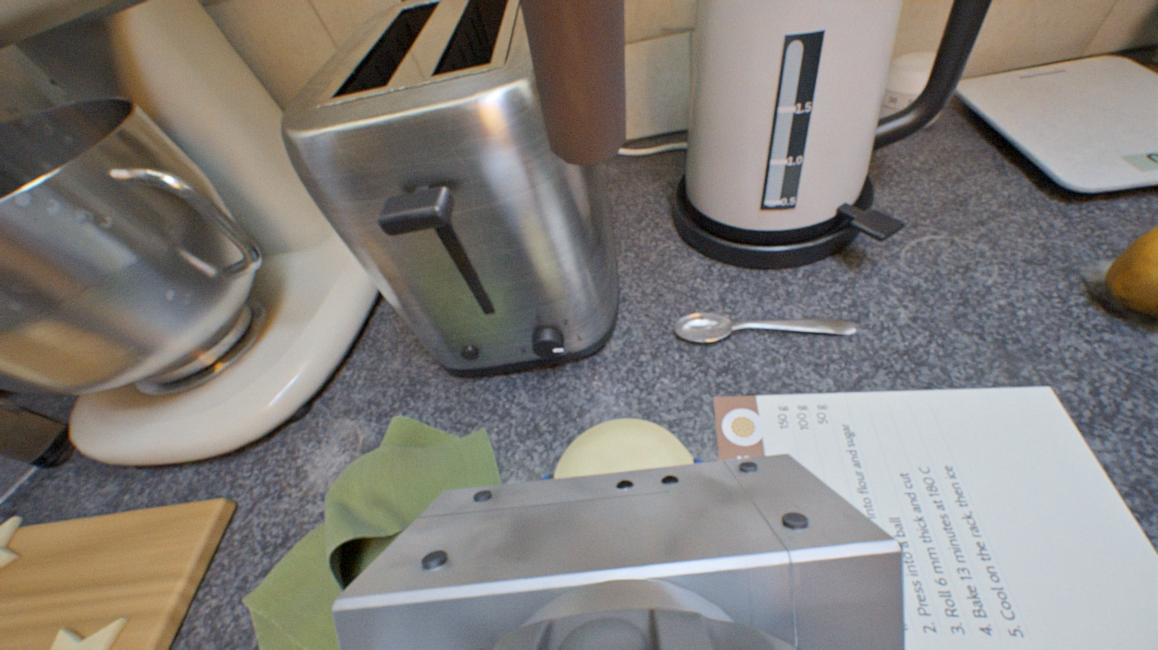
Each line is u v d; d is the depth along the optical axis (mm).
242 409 318
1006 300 308
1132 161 346
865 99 282
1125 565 206
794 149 294
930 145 432
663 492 129
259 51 440
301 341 350
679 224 400
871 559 91
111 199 237
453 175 208
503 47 221
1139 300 268
